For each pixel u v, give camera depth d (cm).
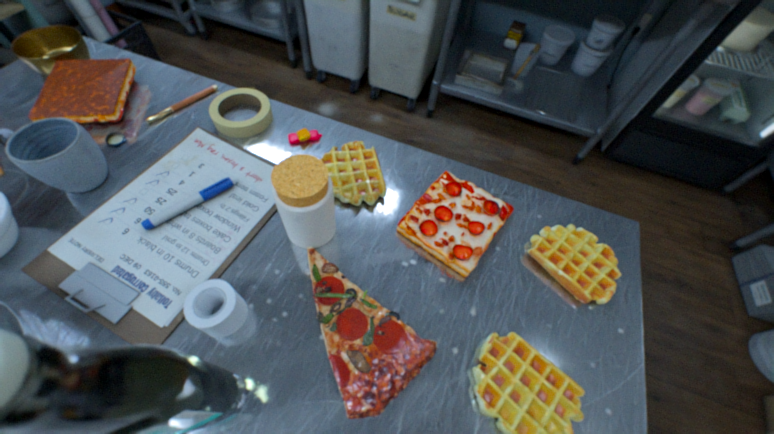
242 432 35.8
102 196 49.9
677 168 174.3
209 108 58.0
